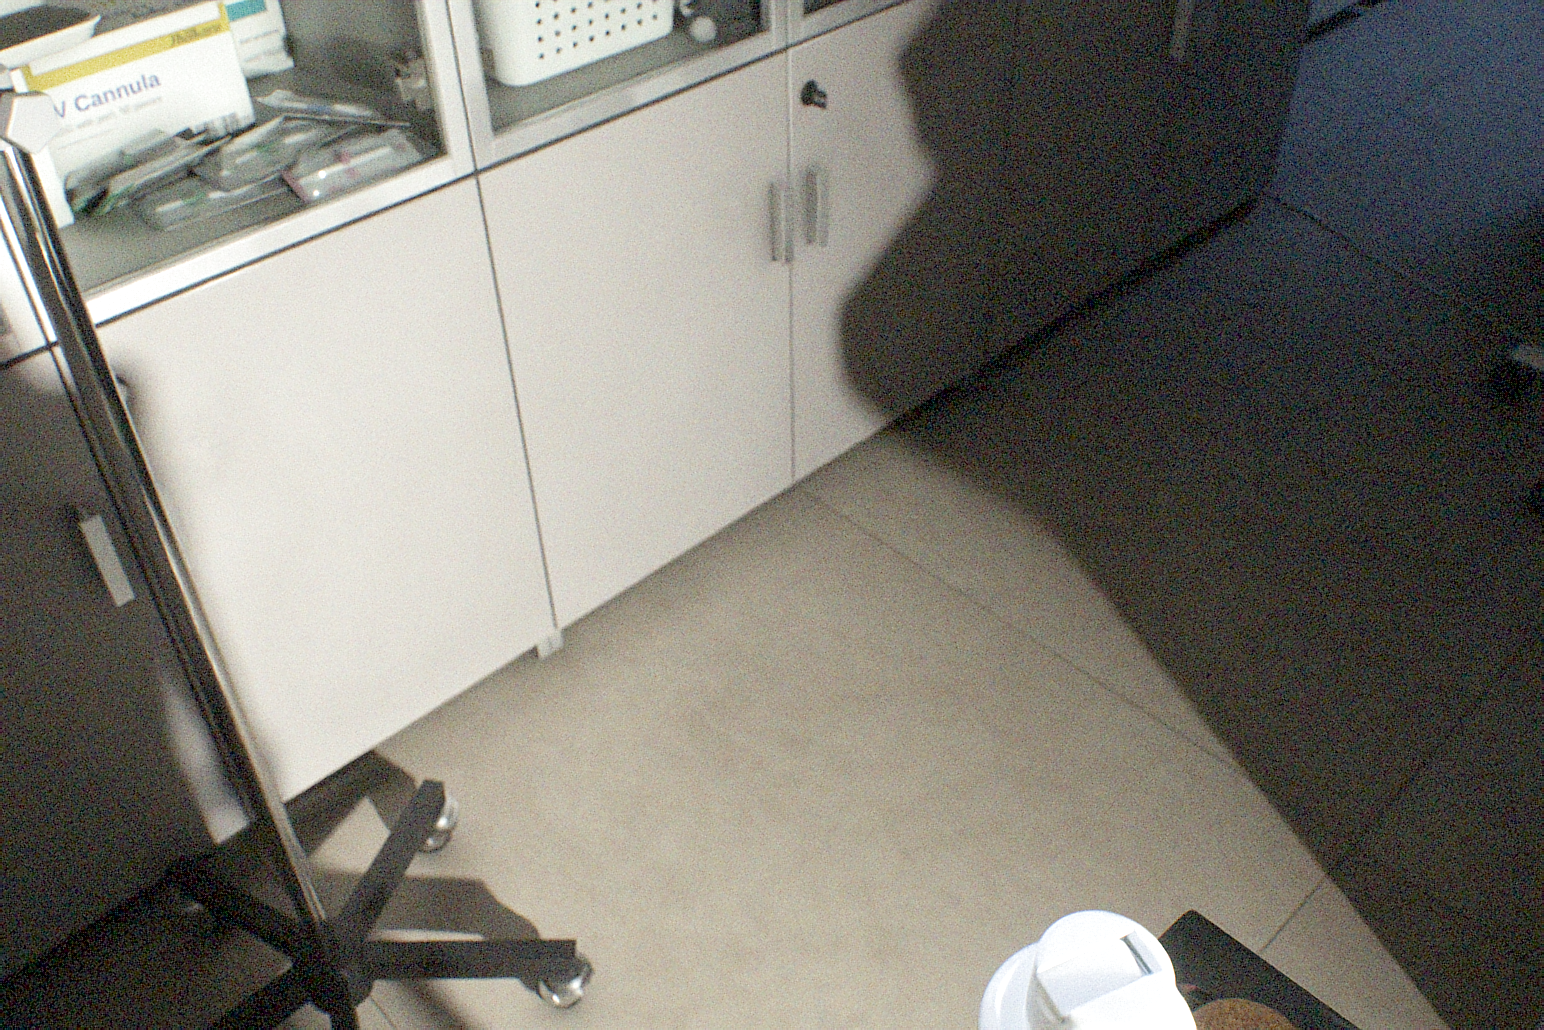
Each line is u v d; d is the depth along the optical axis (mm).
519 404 1538
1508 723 1691
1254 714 1712
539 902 1530
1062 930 307
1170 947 494
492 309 1449
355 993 1348
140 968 1477
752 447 1876
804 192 1707
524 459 1583
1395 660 1775
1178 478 2062
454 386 1461
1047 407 2205
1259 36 2331
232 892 1415
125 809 1418
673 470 1780
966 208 1966
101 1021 1430
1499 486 2031
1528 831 1569
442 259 1375
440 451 1490
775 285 1751
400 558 1522
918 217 1896
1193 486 2047
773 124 1614
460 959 1349
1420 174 2770
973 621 1845
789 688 1761
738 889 1537
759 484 1927
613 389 1632
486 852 1582
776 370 1834
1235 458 2095
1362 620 1830
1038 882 1535
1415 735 1681
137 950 1494
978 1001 1429
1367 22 3373
